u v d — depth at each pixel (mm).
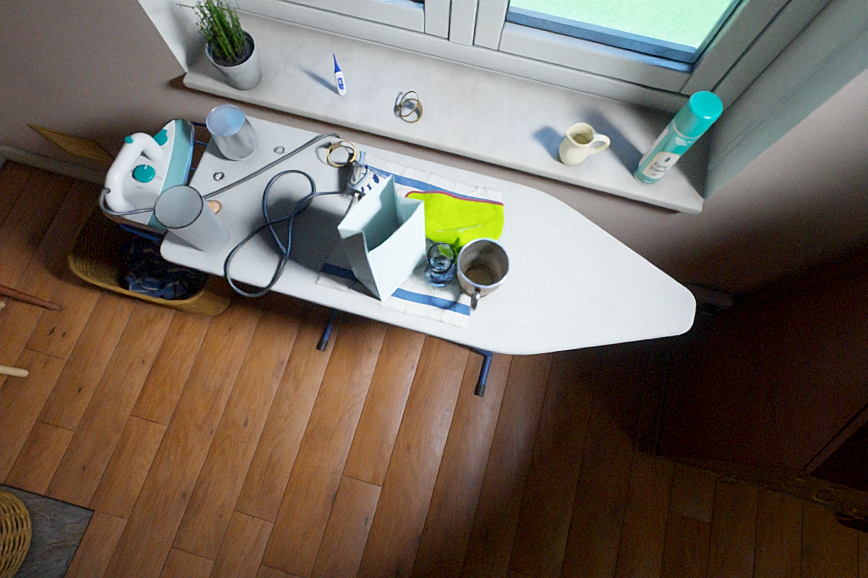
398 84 1077
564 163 1024
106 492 1673
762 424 1144
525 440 1737
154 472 1692
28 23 1082
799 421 1036
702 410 1410
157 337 1825
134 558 1618
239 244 983
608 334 947
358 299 961
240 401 1763
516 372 1803
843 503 1398
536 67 1046
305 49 1101
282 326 1842
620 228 1207
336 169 1040
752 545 1650
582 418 1760
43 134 1667
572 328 949
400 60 1095
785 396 1095
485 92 1074
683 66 964
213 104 1181
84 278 1614
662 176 986
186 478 1688
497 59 1055
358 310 956
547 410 1766
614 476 1706
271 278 971
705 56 919
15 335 1821
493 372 1803
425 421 1751
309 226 1003
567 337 944
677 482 1703
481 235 980
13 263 1900
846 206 906
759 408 1169
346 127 1118
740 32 853
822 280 1080
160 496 1671
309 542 1637
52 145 1761
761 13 813
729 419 1273
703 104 804
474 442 1733
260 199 1019
